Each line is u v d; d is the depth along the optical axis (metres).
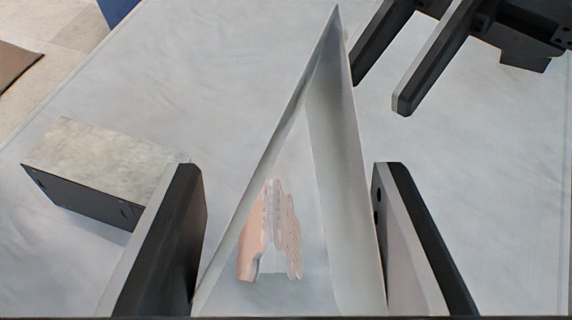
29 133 0.648
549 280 0.510
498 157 0.614
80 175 0.488
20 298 0.504
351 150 0.121
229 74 0.718
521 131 0.642
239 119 0.660
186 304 0.101
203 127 0.652
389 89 0.694
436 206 0.569
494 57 0.736
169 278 0.087
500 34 0.211
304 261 0.527
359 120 0.657
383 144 0.630
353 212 0.135
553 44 0.196
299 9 0.818
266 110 0.671
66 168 0.494
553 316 0.059
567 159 0.611
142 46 0.761
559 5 0.174
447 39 0.185
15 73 1.849
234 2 0.833
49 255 0.535
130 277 0.081
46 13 2.107
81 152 0.507
